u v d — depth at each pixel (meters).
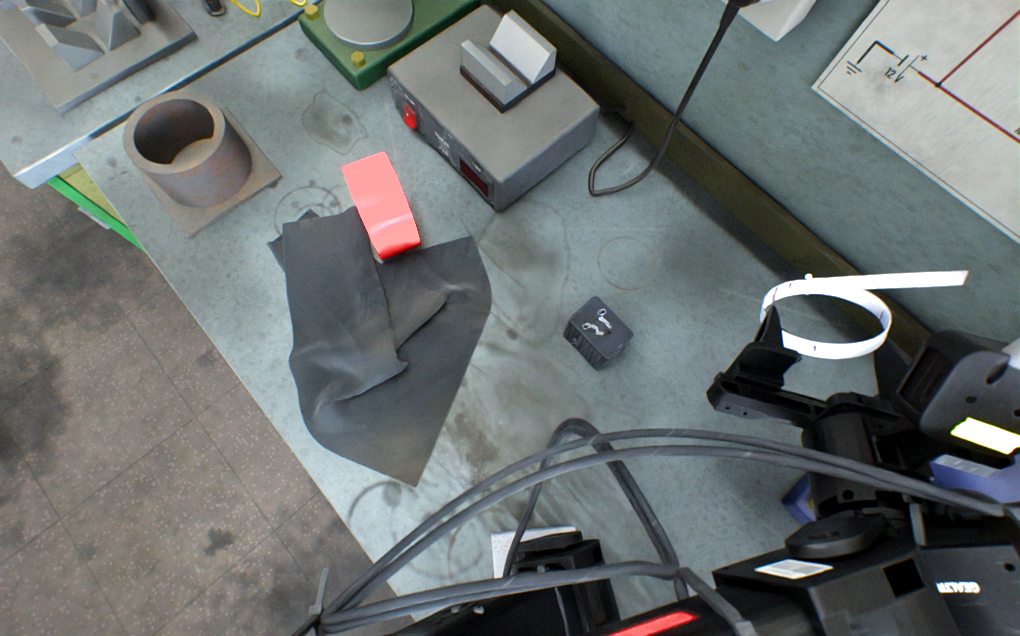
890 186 0.495
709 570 0.523
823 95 0.483
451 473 0.547
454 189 0.659
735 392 0.323
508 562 0.384
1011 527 0.213
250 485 1.373
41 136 0.693
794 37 0.476
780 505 0.544
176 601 1.284
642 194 0.662
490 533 0.529
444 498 0.539
